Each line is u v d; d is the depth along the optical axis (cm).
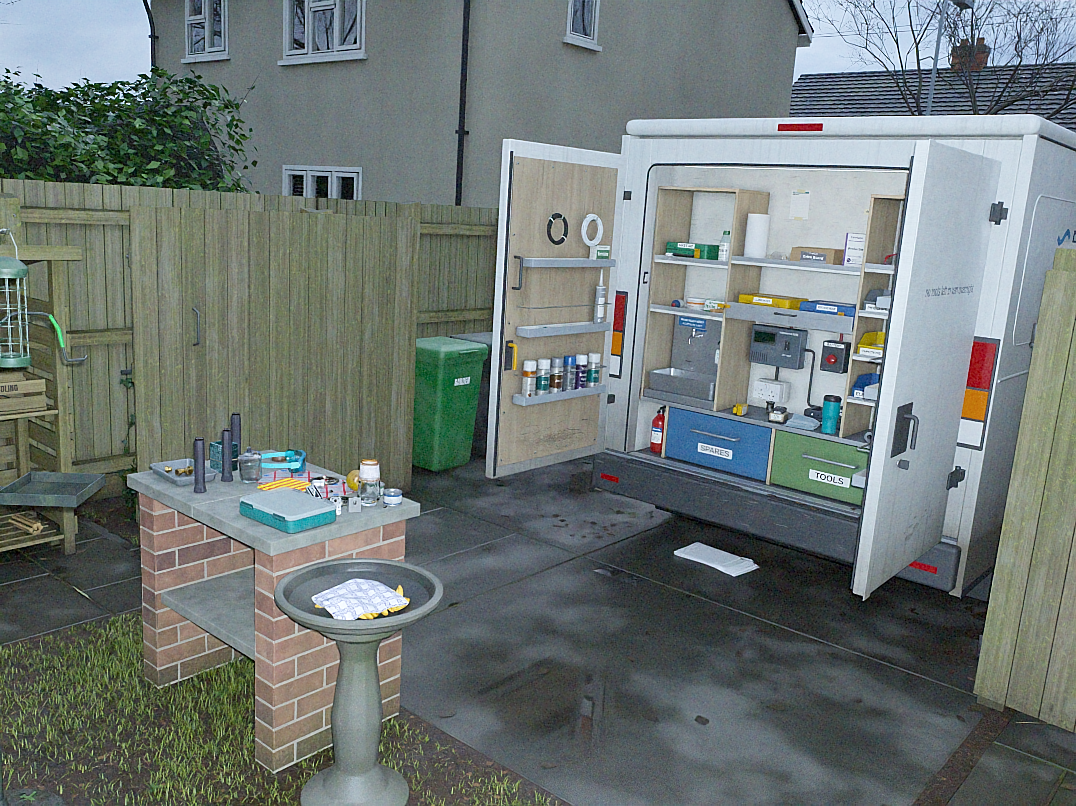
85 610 406.7
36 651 368.8
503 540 523.7
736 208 460.1
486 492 609.0
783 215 479.6
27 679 347.9
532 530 542.7
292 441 516.3
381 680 330.0
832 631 432.8
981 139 384.2
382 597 273.0
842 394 470.6
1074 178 421.1
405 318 562.2
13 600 411.9
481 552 503.5
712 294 511.8
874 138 412.3
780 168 434.8
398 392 568.8
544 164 427.5
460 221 726.3
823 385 476.5
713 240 507.4
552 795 298.8
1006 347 386.0
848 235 431.3
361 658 272.4
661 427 511.9
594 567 492.3
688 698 364.3
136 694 339.2
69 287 513.5
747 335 492.5
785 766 322.7
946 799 310.0
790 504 442.7
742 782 312.0
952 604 473.3
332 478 343.8
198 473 318.8
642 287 493.7
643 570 492.4
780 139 432.1
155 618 341.3
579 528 551.2
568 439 478.7
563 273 451.6
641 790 304.1
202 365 466.4
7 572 440.1
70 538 464.6
